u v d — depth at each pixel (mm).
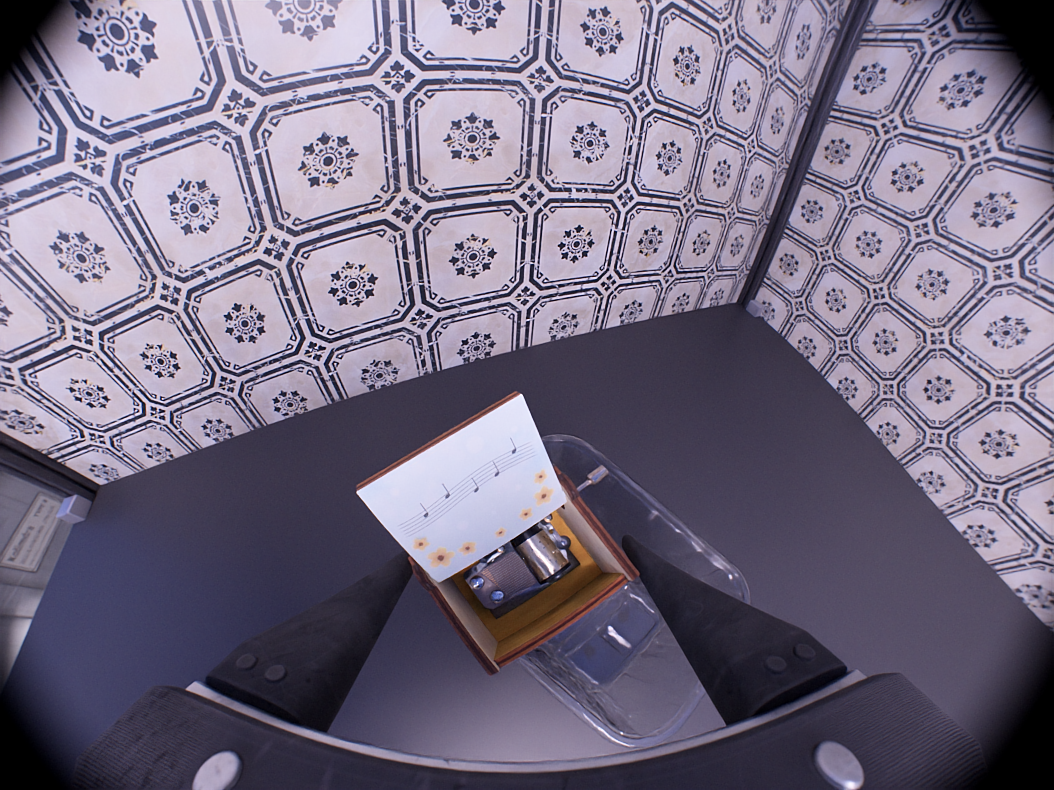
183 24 63
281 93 121
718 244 435
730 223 408
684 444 338
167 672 120
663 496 295
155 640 133
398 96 162
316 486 280
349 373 337
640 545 110
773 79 219
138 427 213
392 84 153
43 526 278
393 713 151
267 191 167
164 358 195
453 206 258
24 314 90
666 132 260
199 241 158
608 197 309
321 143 164
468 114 196
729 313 551
